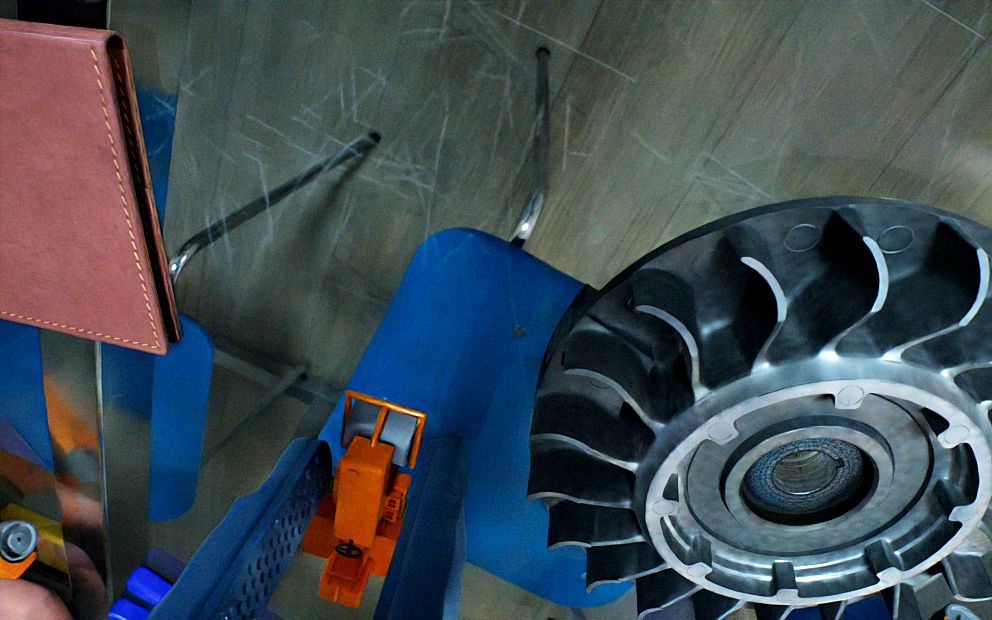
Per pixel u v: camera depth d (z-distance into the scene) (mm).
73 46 134
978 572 165
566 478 161
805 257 133
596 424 153
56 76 139
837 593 163
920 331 119
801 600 166
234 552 136
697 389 136
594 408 156
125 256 167
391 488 194
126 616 306
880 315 130
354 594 191
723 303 146
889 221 122
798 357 128
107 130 146
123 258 168
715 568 171
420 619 116
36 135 149
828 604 177
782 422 146
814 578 168
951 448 139
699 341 148
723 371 138
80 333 188
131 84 146
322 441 190
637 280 135
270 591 144
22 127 149
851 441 142
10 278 180
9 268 178
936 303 119
